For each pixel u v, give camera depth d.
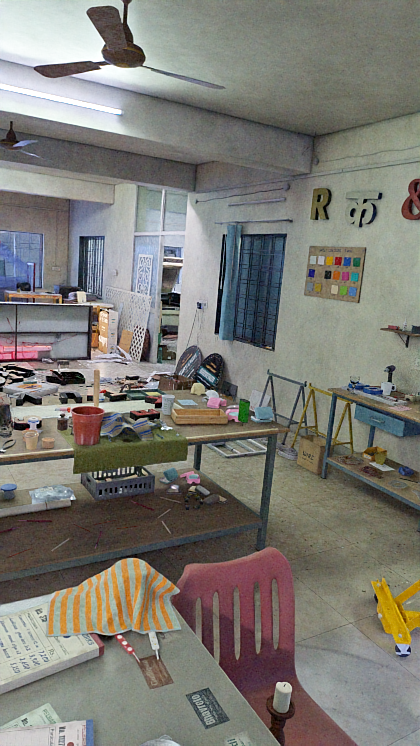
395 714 2.146
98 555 2.761
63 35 3.398
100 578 1.358
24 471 4.213
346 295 5.085
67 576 2.891
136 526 3.060
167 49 3.491
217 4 2.826
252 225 6.400
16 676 1.047
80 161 6.742
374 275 4.796
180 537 2.995
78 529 2.972
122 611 1.258
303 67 3.602
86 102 4.277
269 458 3.191
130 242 9.704
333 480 4.568
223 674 1.135
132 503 3.346
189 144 4.780
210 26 3.098
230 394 6.887
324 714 1.580
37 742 0.916
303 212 5.599
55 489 3.356
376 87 3.858
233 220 6.754
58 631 1.181
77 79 4.207
